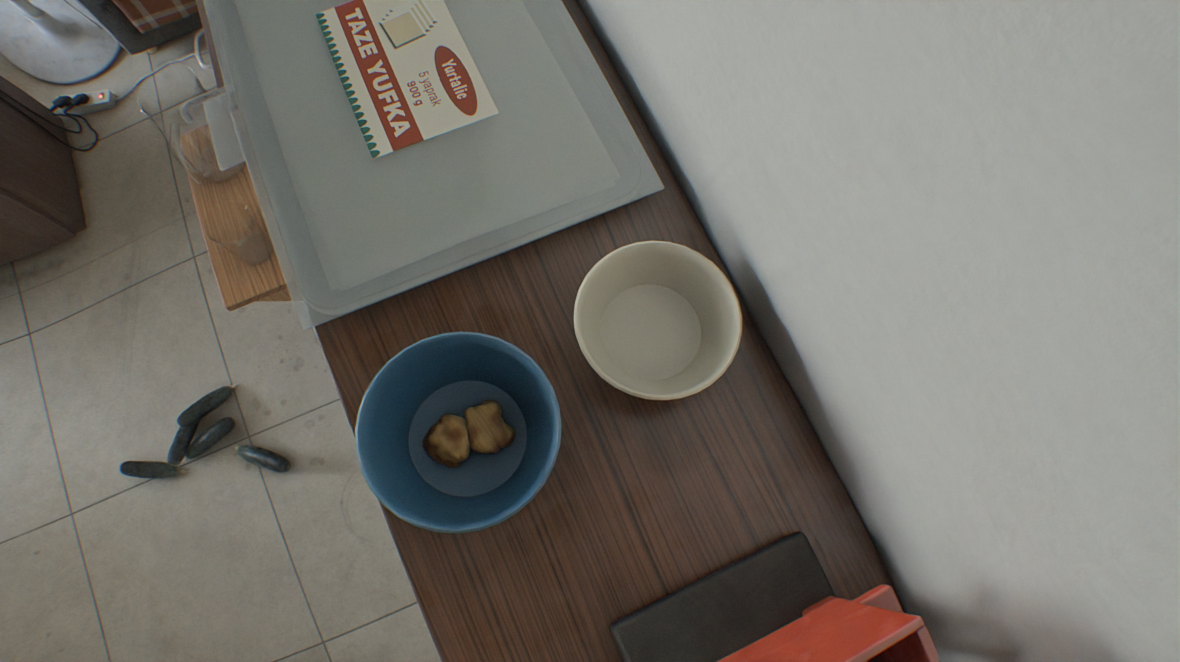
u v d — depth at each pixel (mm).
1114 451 183
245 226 1017
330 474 1771
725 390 390
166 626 1640
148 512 1717
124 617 1638
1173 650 199
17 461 1731
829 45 238
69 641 1617
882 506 347
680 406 387
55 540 1680
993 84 175
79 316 1852
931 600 331
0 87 1817
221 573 1688
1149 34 138
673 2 336
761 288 379
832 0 224
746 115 317
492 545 362
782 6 254
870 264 273
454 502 355
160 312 1867
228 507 1735
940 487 287
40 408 1774
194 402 1804
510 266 405
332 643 1659
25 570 1658
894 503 334
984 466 251
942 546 303
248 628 1655
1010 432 229
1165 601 192
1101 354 175
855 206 267
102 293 1874
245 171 1042
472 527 323
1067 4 147
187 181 1981
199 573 1684
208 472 1756
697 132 374
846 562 367
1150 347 161
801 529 371
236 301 985
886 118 227
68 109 1979
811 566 352
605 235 413
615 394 387
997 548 260
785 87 277
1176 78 137
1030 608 249
